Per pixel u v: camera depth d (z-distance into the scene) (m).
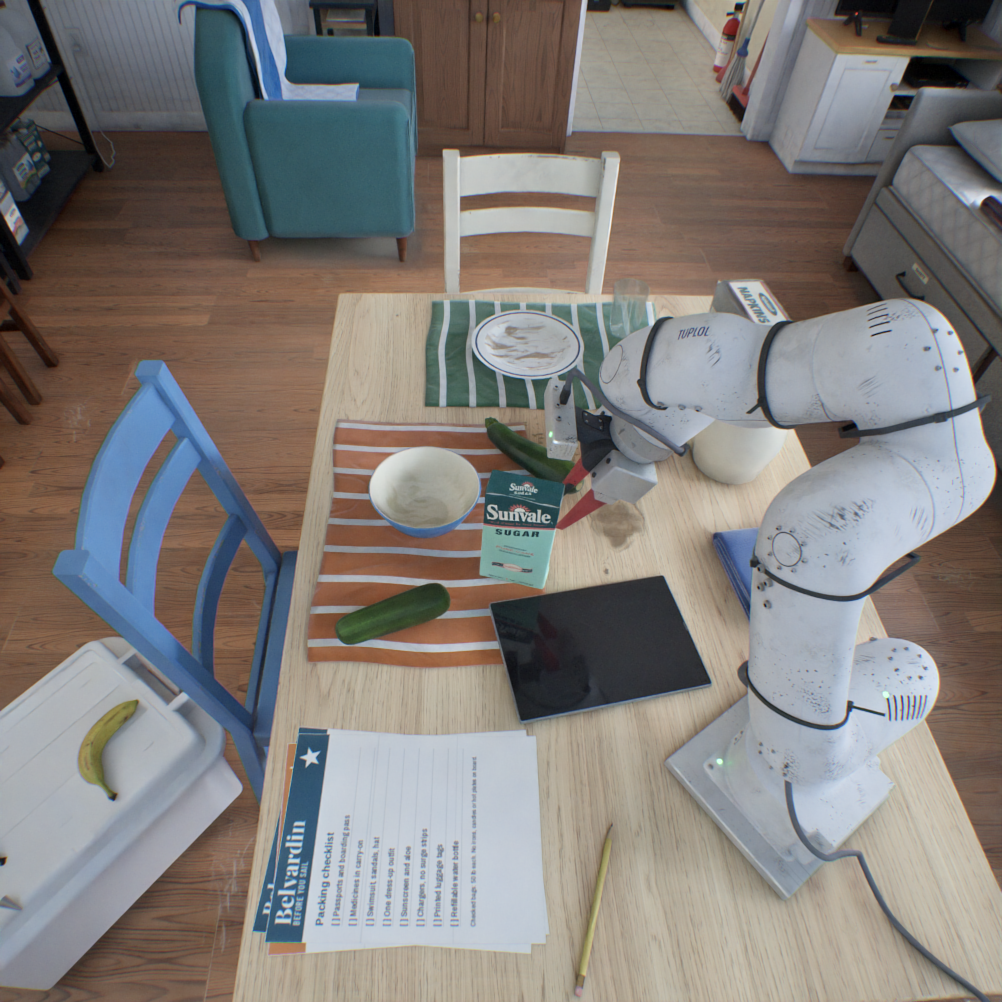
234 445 2.138
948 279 2.280
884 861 0.734
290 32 3.222
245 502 1.193
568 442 0.668
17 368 2.122
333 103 2.334
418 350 1.250
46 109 3.431
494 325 1.274
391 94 2.790
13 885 1.062
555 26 2.970
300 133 2.358
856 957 0.677
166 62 3.295
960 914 0.704
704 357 0.527
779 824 0.699
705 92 4.109
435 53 3.033
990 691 1.698
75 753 1.195
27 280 2.658
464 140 3.334
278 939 0.671
